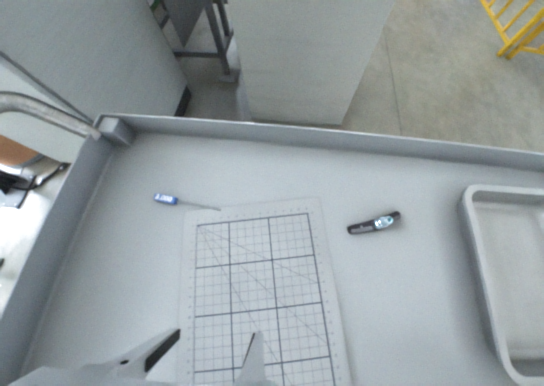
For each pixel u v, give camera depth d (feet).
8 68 1.396
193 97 4.289
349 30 2.291
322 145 0.862
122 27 2.348
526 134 3.885
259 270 0.698
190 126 0.835
